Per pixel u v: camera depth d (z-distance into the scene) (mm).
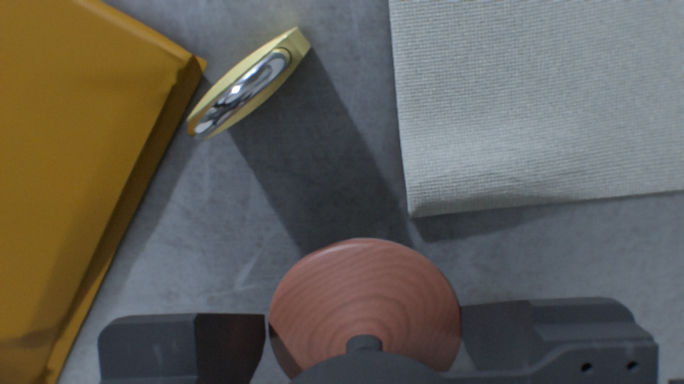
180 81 259
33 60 254
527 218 282
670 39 251
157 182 283
